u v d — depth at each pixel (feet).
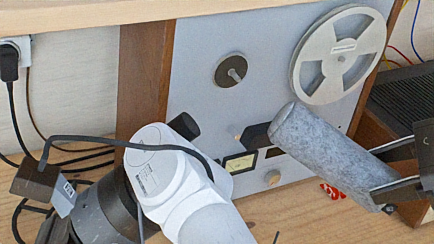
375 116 3.575
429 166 2.071
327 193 3.582
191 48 2.546
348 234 3.358
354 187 2.231
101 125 3.711
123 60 2.912
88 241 2.050
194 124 2.197
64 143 3.654
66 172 3.395
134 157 1.960
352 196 2.267
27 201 3.210
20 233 3.030
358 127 3.672
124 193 2.014
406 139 2.281
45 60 3.237
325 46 2.875
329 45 2.885
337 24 2.919
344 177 2.224
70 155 3.553
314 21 2.825
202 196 1.773
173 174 1.789
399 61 4.886
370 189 2.207
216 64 2.661
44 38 3.155
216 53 2.635
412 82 3.983
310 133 2.208
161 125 1.971
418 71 4.119
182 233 1.767
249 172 3.307
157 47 2.497
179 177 1.783
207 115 2.852
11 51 2.874
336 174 2.228
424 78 4.050
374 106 3.672
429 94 3.897
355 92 3.343
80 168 3.474
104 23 1.779
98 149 3.633
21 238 3.005
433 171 2.046
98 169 3.488
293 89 3.010
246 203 3.436
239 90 2.857
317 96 3.085
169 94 2.645
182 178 1.785
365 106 3.657
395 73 4.051
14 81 3.224
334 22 2.899
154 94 2.634
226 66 2.685
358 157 2.224
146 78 2.682
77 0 1.723
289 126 2.205
